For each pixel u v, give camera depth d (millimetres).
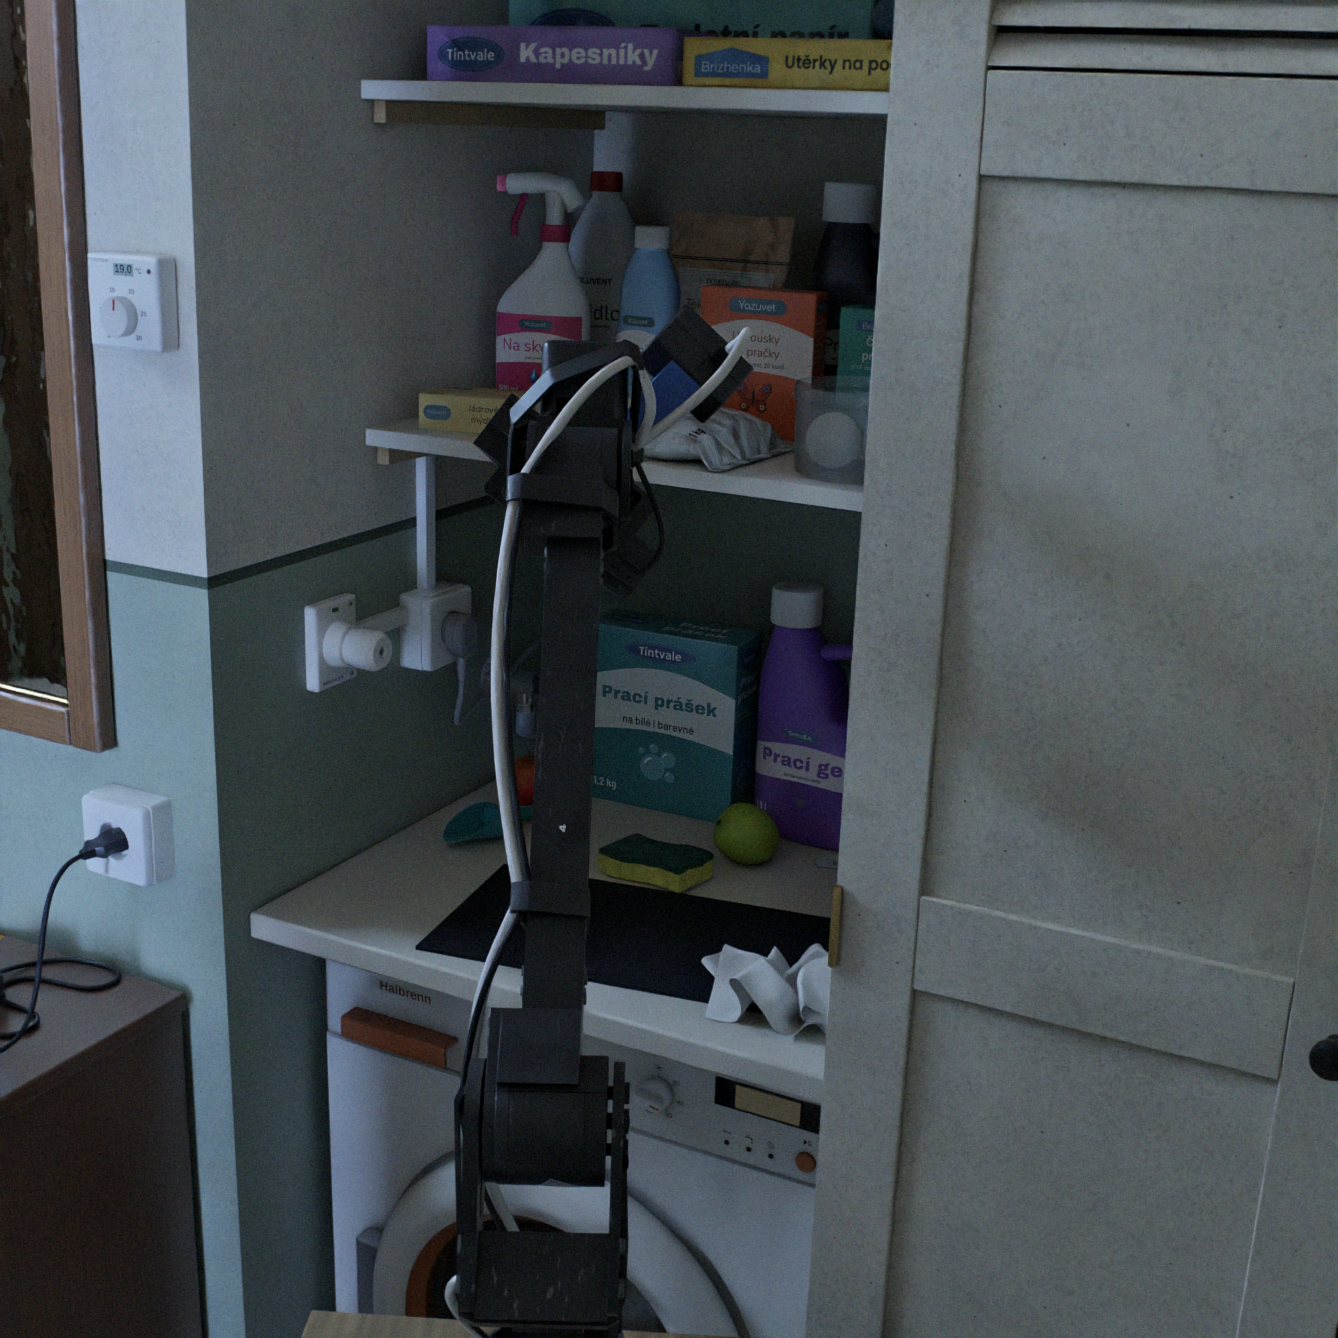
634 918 1767
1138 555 1227
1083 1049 1341
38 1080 1591
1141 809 1272
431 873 1864
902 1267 1468
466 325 1928
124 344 1563
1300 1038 1253
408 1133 1863
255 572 1682
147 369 1592
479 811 1968
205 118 1518
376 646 1755
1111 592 1242
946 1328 1463
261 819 1753
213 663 1650
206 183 1533
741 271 1951
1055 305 1209
